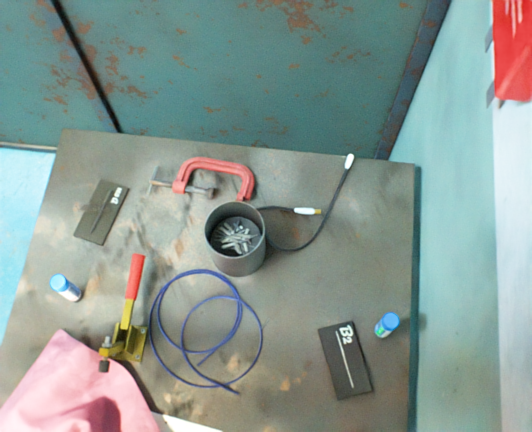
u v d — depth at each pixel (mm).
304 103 1404
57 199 1081
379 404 939
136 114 1551
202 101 1451
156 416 935
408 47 1168
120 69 1363
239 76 1332
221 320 993
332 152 1618
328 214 1058
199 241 1047
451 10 1015
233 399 944
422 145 1144
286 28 1159
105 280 1022
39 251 1043
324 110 1422
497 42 608
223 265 967
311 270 1024
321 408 938
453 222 854
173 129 1604
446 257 873
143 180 1093
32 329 991
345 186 1084
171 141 1124
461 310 768
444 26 1058
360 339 978
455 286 808
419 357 979
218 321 992
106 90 1457
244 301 1005
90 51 1311
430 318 932
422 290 1010
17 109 1605
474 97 813
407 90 1277
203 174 1097
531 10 519
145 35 1233
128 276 1024
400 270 1022
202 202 1075
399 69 1237
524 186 595
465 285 762
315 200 1074
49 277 1025
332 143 1570
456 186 859
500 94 591
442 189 943
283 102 1411
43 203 1078
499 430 593
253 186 1073
